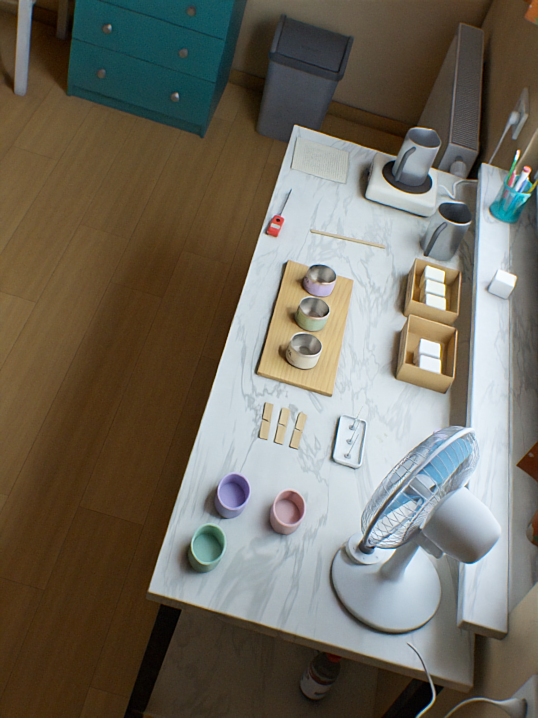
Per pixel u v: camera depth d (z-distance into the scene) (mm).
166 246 3515
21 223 3414
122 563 2597
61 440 2822
